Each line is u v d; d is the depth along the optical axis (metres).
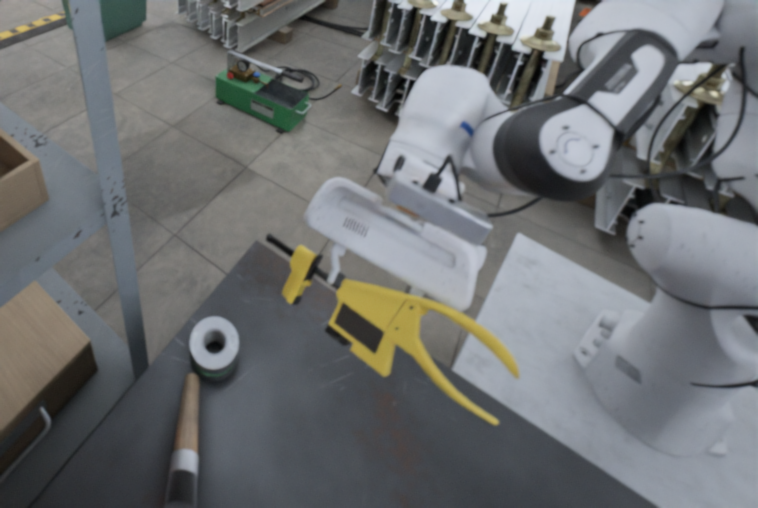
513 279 0.885
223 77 2.508
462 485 0.502
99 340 0.869
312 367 0.609
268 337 0.644
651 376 0.635
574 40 0.583
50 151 0.686
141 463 0.517
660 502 0.596
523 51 1.671
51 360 0.745
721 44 0.573
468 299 0.485
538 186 0.439
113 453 0.526
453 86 0.540
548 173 0.430
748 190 0.562
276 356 0.621
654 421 0.641
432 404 0.571
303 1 3.510
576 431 0.665
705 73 1.397
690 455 0.639
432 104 0.539
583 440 0.655
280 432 0.544
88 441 0.536
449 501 0.490
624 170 1.590
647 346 0.638
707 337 0.563
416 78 2.153
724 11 0.563
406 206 0.422
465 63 2.056
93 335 0.878
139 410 0.564
